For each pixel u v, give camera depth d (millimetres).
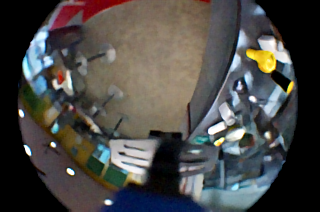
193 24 712
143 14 732
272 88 131
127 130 3179
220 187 1591
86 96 2476
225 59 456
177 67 1207
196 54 993
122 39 1050
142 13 721
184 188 520
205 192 1824
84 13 568
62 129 2737
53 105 2072
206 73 882
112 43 1112
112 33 979
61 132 2845
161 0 537
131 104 2033
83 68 849
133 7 646
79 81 1785
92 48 1204
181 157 83
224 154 2688
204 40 820
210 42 721
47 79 1622
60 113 1881
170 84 1435
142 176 53
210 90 733
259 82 166
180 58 1102
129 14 737
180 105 1682
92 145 3342
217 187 1744
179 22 745
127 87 1709
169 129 2351
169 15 699
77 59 757
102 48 1165
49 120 1427
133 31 942
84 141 3366
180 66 1184
